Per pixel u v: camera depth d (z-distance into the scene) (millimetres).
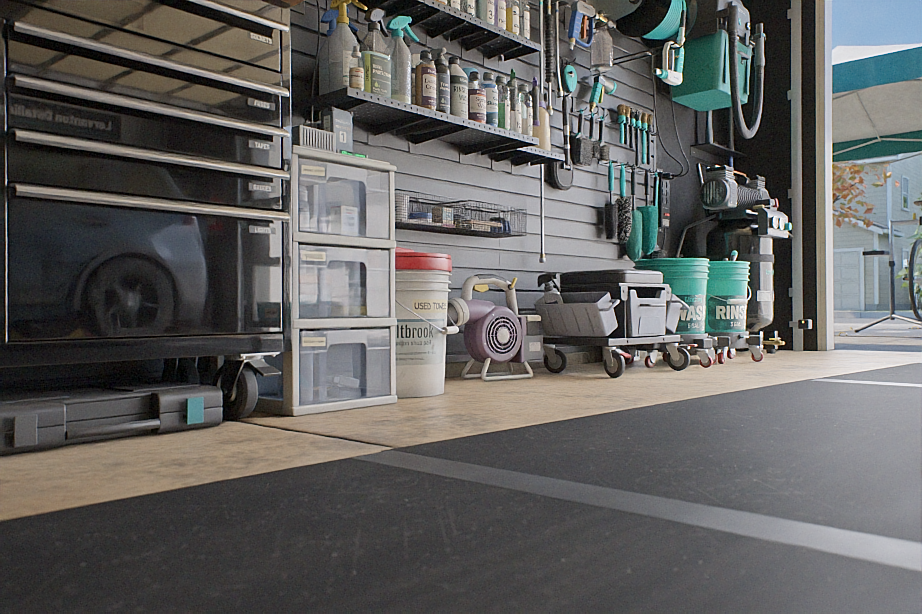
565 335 2810
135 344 1447
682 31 3399
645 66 3814
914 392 2152
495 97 2551
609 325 2693
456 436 1464
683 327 3121
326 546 777
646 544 778
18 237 1304
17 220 1303
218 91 1580
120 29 1438
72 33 1372
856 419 1639
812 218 4254
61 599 645
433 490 1012
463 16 2548
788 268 4338
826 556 741
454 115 2435
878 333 6915
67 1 1367
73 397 1426
